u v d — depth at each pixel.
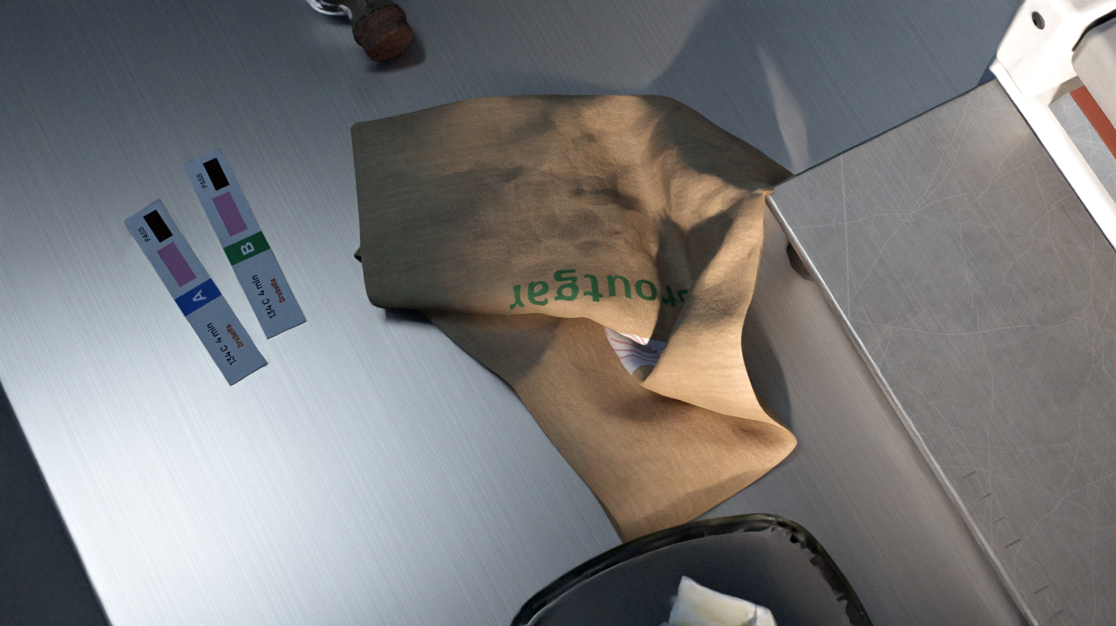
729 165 0.786
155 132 0.841
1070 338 0.737
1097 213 0.754
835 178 0.760
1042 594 0.703
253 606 0.769
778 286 0.818
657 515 0.768
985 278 0.746
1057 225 0.753
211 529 0.780
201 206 0.829
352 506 0.784
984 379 0.731
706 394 0.759
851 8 0.864
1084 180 0.756
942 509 0.785
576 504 0.785
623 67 0.853
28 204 0.829
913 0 0.866
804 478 0.789
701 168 0.788
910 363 0.733
